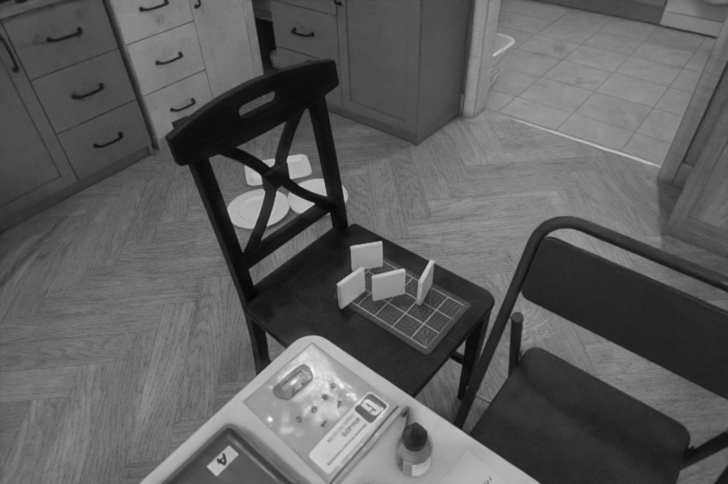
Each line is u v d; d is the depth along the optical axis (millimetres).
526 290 876
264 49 3119
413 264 1235
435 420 622
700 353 730
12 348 1639
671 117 2616
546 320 1651
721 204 1718
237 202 2156
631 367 1504
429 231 2003
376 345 1060
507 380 992
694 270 718
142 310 1746
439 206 2119
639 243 759
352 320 1112
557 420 923
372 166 2361
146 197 2244
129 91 2251
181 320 1707
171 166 2427
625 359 1526
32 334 1681
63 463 1342
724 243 1776
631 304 777
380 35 2234
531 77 3023
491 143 2476
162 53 2296
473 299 1144
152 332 1672
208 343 1631
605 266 790
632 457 865
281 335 1088
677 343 747
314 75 1079
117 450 1367
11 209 2056
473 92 2577
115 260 1942
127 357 1599
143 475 1313
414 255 1259
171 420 1431
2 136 1922
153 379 1535
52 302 1788
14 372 1568
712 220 1768
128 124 2314
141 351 1615
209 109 922
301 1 2415
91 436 1400
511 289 893
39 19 1847
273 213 2111
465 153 2417
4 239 2063
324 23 2398
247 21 2590
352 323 1106
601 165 2305
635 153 2370
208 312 1729
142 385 1520
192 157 919
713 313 711
